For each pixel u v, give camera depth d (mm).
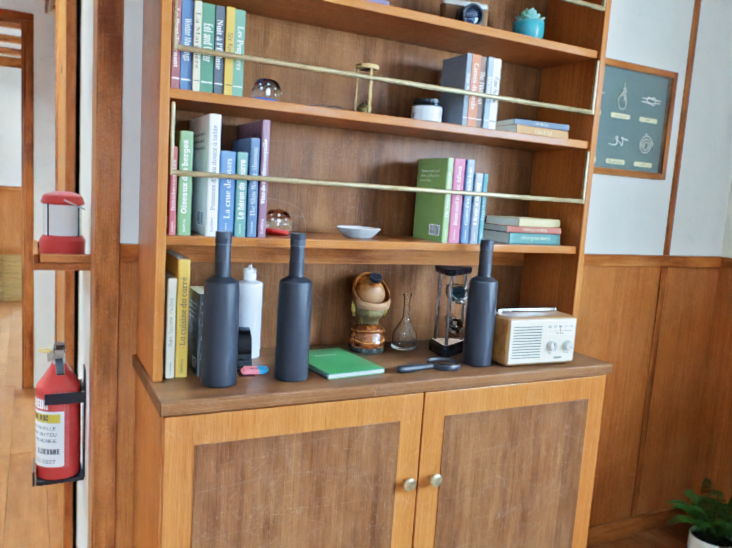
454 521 1576
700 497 2322
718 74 2312
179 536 1267
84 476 1758
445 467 1539
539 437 1665
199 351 1376
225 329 1299
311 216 1674
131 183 1474
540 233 1810
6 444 2891
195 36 1304
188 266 1347
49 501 2415
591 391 1731
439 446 1526
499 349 1636
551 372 1641
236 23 1345
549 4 1913
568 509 1753
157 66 1268
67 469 1715
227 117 1540
